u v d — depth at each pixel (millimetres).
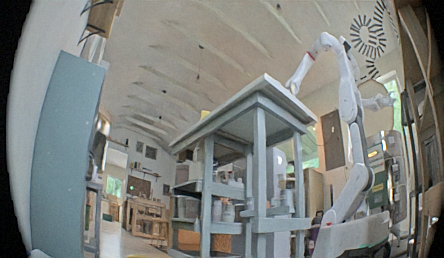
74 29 709
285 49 3213
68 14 522
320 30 2714
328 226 1157
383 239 790
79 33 848
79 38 891
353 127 1229
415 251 461
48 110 524
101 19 964
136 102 5098
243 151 1879
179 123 5827
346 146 2799
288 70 3469
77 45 900
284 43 3144
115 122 5765
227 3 2857
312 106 3509
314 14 2584
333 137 3027
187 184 1640
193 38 3092
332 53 2875
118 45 2787
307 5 2537
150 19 2611
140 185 6400
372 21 2123
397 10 386
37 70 362
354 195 1097
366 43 2427
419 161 628
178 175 1842
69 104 611
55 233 448
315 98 3484
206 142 1595
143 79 4166
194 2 2639
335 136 2999
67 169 563
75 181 580
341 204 1186
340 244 969
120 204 9295
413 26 320
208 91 4555
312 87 3494
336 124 3025
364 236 808
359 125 1199
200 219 1502
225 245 3138
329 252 1032
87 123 665
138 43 2997
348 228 950
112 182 9380
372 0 1898
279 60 3404
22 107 280
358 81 2775
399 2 352
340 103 1337
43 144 487
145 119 6298
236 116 1316
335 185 2820
